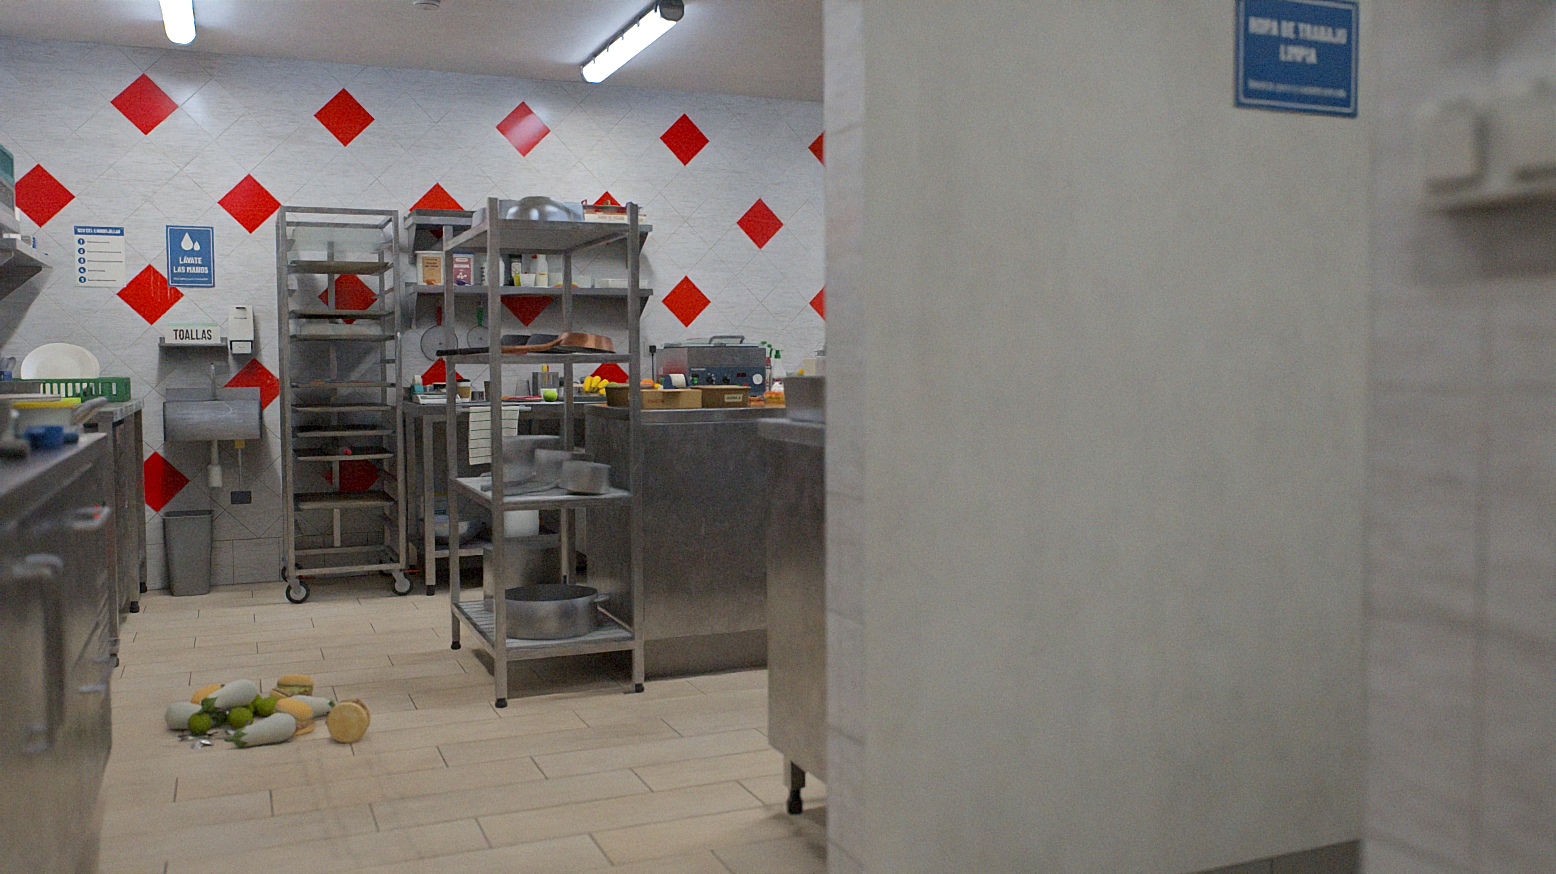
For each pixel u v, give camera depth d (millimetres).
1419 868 1112
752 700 3926
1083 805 2275
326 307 6167
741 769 3264
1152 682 2323
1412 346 1106
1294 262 2412
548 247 4644
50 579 1717
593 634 4090
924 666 2135
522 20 5403
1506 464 1027
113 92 5774
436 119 6330
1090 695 2270
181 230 5902
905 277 2089
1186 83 2295
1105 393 2255
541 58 6082
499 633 3843
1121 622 2290
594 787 3133
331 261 5524
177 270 5903
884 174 2066
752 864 2648
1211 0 2309
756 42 5800
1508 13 1015
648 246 6782
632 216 3948
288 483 5479
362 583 6051
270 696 4007
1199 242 2322
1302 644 2461
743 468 4228
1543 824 1005
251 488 6071
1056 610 2234
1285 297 2407
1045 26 2173
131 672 4330
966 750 2174
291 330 6110
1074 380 2228
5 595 1621
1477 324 1047
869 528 2083
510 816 2936
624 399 4614
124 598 5040
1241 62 2336
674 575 4150
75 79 5713
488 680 4192
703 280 6911
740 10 5269
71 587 2260
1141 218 2269
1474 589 1056
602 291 6369
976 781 2185
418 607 5449
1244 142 2352
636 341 3970
